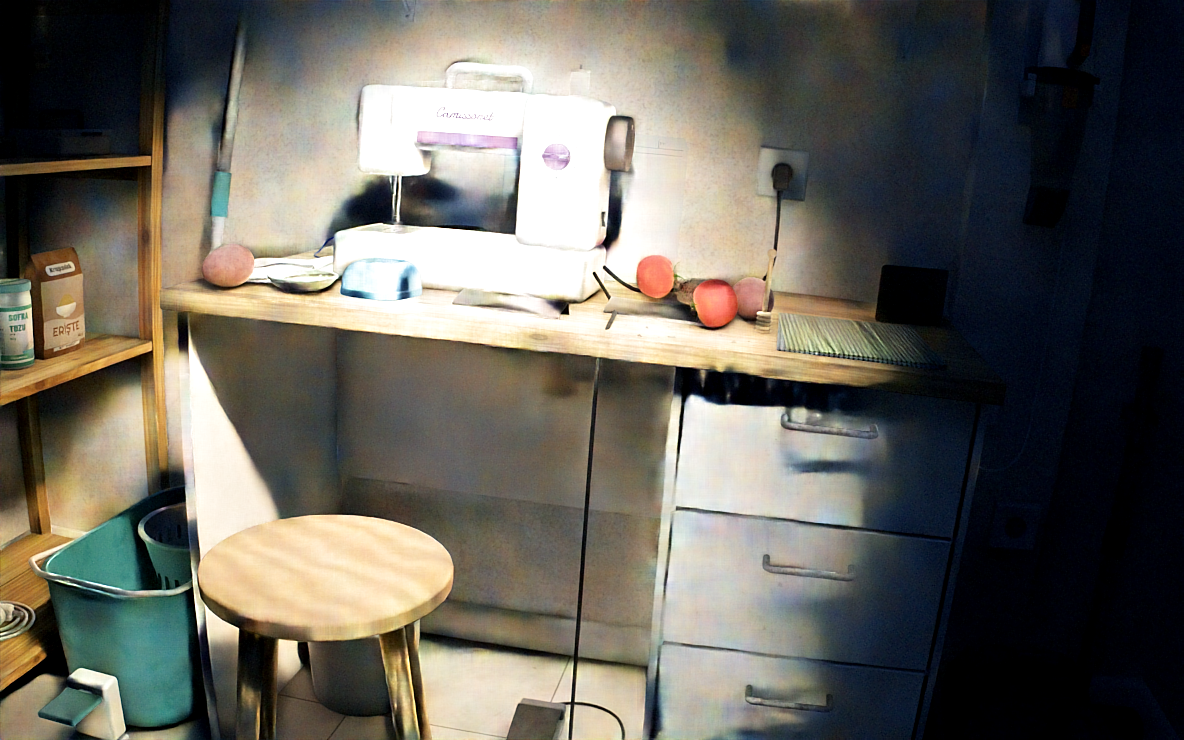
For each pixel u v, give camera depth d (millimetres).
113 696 1361
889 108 1599
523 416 1743
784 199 1651
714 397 1209
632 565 1841
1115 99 1500
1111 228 1622
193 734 1450
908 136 1609
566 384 1723
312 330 1624
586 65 1614
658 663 1309
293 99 1657
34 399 1824
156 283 1733
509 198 1568
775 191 1631
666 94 1618
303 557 1163
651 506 1770
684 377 1205
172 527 1721
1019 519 1689
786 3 1566
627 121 1346
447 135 1339
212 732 1404
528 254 1336
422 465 1781
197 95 1664
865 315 1530
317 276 1295
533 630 1875
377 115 1333
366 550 1208
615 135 1337
